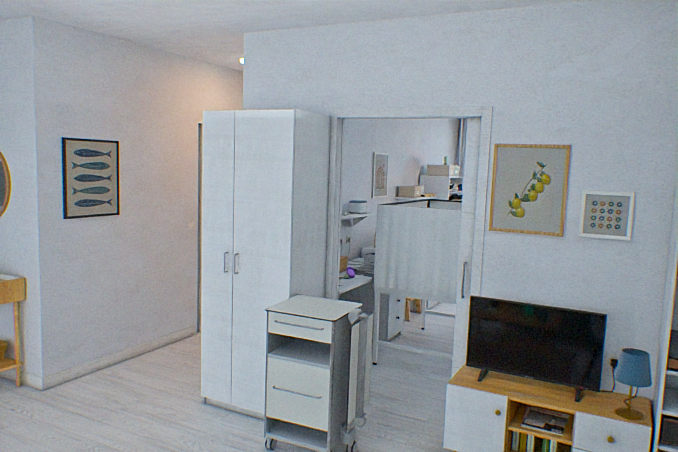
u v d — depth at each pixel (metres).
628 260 3.069
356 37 3.696
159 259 5.052
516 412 3.244
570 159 3.160
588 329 3.012
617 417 2.819
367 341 3.333
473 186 3.459
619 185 3.057
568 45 3.113
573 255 3.197
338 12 3.460
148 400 4.008
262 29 3.975
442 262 4.495
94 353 4.509
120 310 4.707
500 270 3.396
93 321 4.474
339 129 3.844
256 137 3.553
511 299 3.380
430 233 4.526
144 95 4.736
